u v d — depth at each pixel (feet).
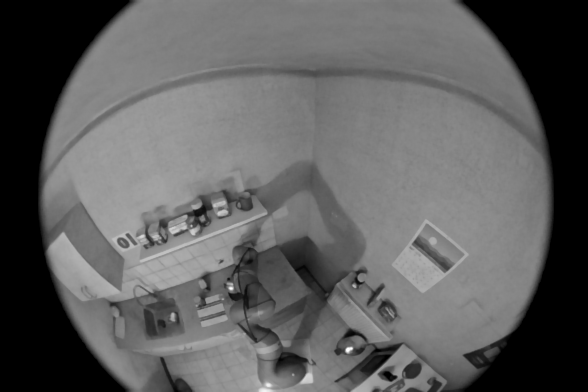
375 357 3.419
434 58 0.617
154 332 2.210
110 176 1.439
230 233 3.773
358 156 2.728
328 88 2.632
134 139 1.542
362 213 3.115
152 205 2.273
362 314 3.592
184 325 2.599
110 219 1.666
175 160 2.216
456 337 1.063
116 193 1.639
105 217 1.559
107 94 0.548
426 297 1.980
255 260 2.867
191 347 2.708
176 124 1.922
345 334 4.678
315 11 0.476
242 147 2.857
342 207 3.623
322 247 5.137
